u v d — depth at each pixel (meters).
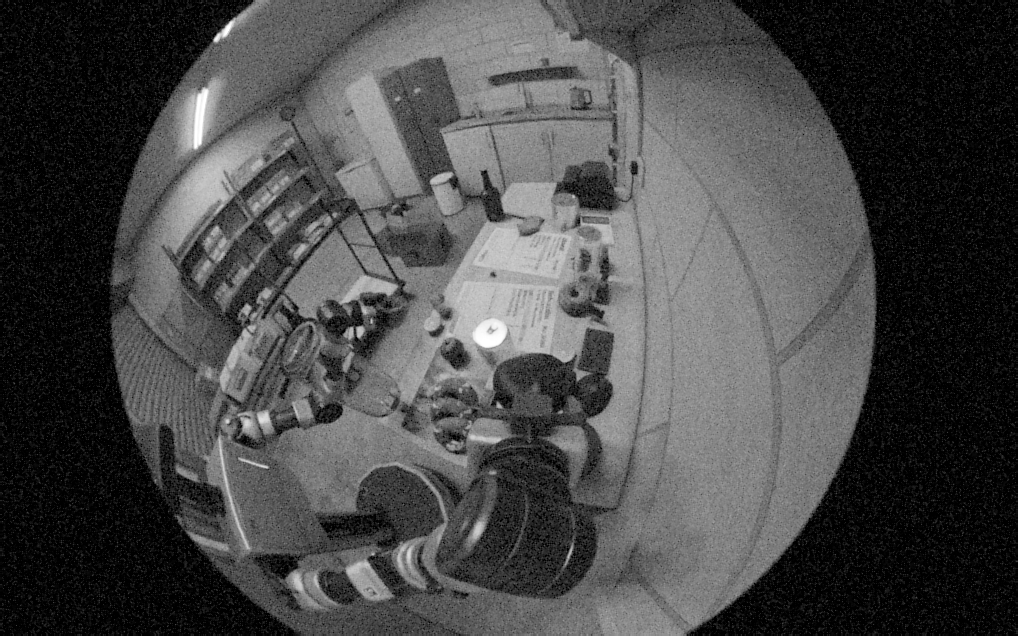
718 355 0.175
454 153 2.199
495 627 0.333
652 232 0.536
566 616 0.335
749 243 0.128
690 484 0.136
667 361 0.333
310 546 0.192
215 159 1.209
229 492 0.123
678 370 0.278
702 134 0.184
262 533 0.116
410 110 1.983
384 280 1.779
